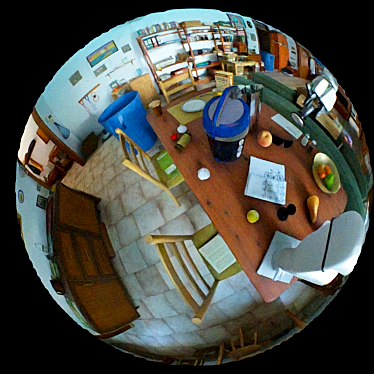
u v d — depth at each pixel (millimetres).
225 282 973
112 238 1361
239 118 358
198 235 779
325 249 94
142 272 1142
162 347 571
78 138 2036
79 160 1966
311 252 132
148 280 1096
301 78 2358
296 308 558
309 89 172
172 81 998
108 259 1077
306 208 428
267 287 346
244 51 1725
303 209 431
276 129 616
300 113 255
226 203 523
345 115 1082
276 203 475
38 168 1503
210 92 871
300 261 151
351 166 348
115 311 585
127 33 623
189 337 691
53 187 752
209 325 763
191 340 658
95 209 1364
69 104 1251
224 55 1666
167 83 992
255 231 455
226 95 321
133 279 1117
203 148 650
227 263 665
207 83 2352
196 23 789
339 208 353
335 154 424
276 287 334
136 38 880
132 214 1432
